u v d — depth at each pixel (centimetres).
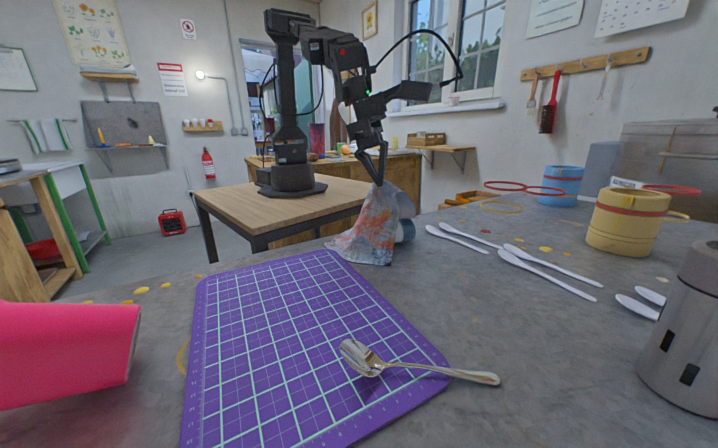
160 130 269.7
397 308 31.8
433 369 22.5
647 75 98.7
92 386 20.3
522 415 19.8
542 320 29.2
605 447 17.7
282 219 54.6
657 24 94.5
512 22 135.2
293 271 40.1
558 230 53.5
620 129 107.6
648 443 17.8
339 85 40.9
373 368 23.2
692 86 90.3
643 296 31.5
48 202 180.9
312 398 21.1
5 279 130.8
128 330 21.6
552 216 61.5
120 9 233.1
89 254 242.9
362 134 42.7
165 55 256.2
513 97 141.2
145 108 259.2
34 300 147.0
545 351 25.3
